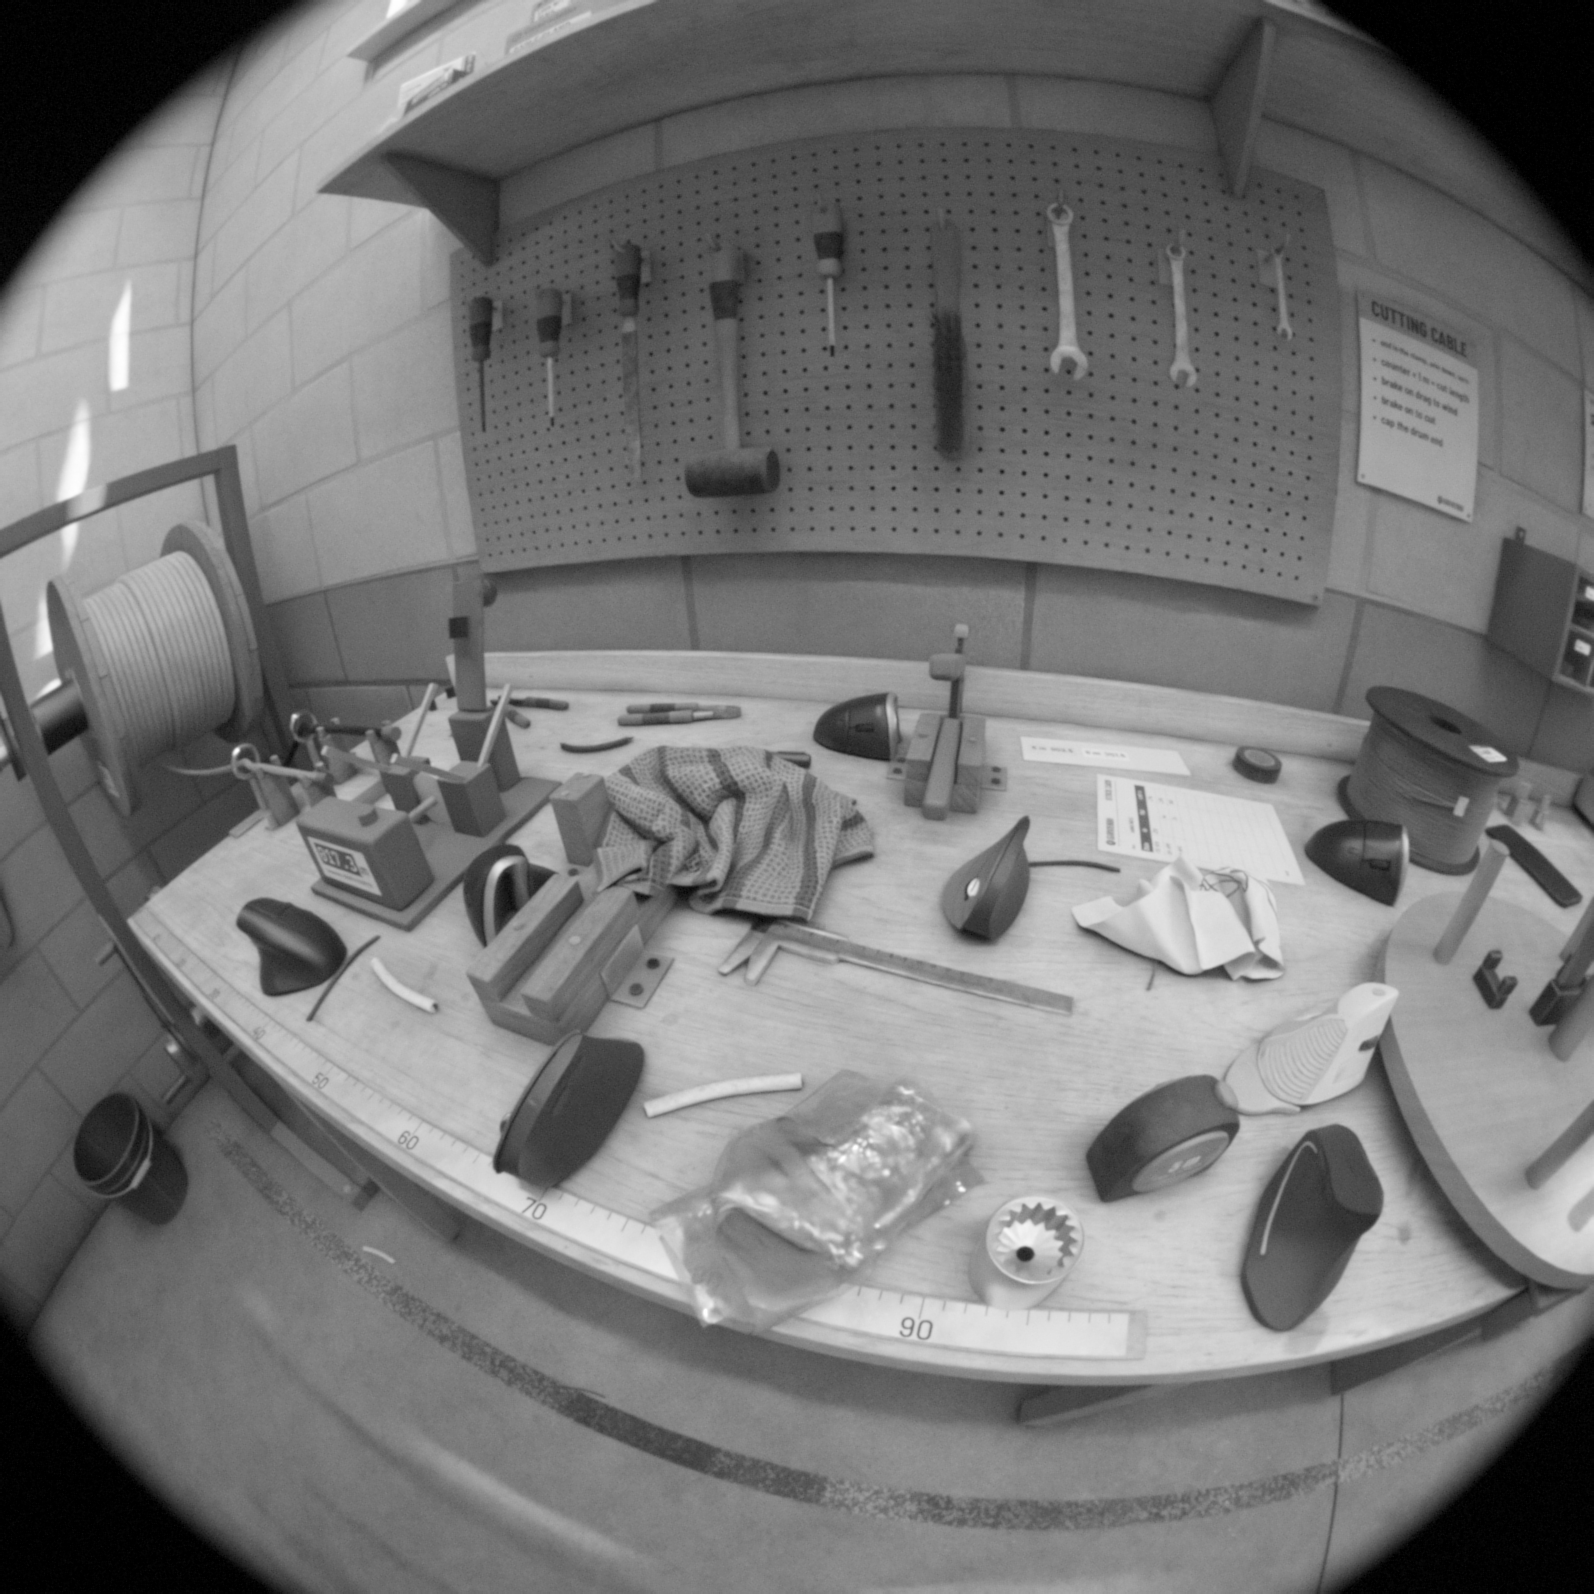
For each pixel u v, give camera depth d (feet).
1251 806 1.837
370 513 2.921
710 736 2.469
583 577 2.803
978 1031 1.194
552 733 2.599
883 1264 0.793
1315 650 1.983
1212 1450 1.552
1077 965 1.325
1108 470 1.905
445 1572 0.962
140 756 2.274
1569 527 1.079
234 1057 3.881
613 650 2.948
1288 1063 0.909
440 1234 2.909
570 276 1.953
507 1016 1.182
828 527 2.333
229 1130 3.341
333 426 2.655
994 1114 1.022
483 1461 1.744
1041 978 1.303
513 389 2.302
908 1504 1.709
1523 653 1.318
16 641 1.772
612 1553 1.376
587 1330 2.642
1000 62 1.023
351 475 2.813
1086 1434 1.904
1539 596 1.160
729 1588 1.249
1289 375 1.448
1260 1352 0.517
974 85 1.178
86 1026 2.481
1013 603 2.336
